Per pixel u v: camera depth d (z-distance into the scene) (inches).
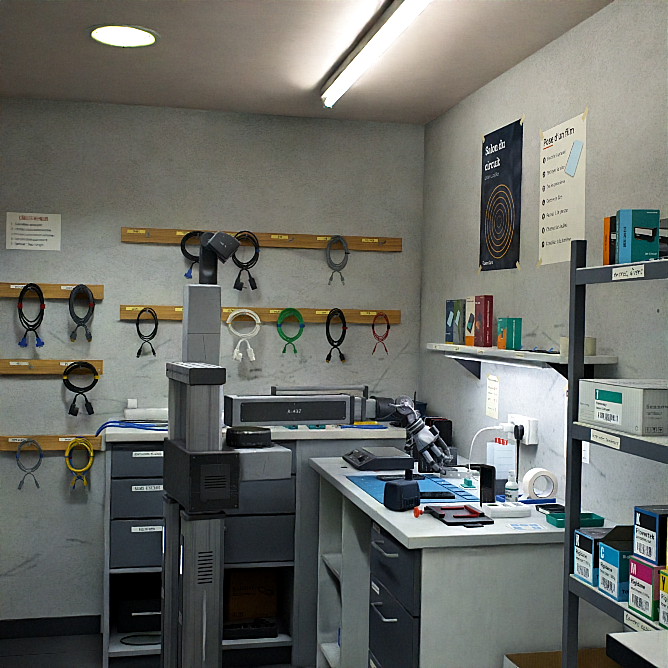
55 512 146.89
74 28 109.28
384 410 117.68
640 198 91.23
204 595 104.21
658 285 87.89
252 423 110.98
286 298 154.63
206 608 104.34
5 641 144.36
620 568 67.54
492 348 115.38
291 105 146.79
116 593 140.88
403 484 98.33
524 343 117.65
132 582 147.99
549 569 90.54
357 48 113.13
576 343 74.61
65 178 146.26
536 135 115.01
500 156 125.89
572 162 105.18
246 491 134.01
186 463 103.98
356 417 116.20
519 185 119.60
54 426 146.61
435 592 87.91
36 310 145.65
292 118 154.28
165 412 147.72
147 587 148.50
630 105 93.32
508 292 122.87
